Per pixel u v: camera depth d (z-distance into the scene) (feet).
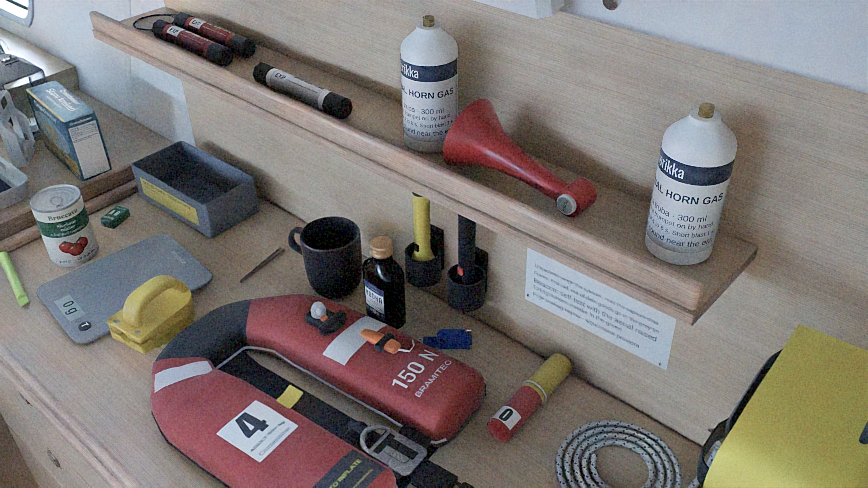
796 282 2.577
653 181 2.773
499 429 3.169
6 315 3.901
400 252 4.017
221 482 3.003
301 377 3.541
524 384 3.344
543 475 3.104
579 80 2.787
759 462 1.905
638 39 2.558
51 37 5.989
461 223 3.355
